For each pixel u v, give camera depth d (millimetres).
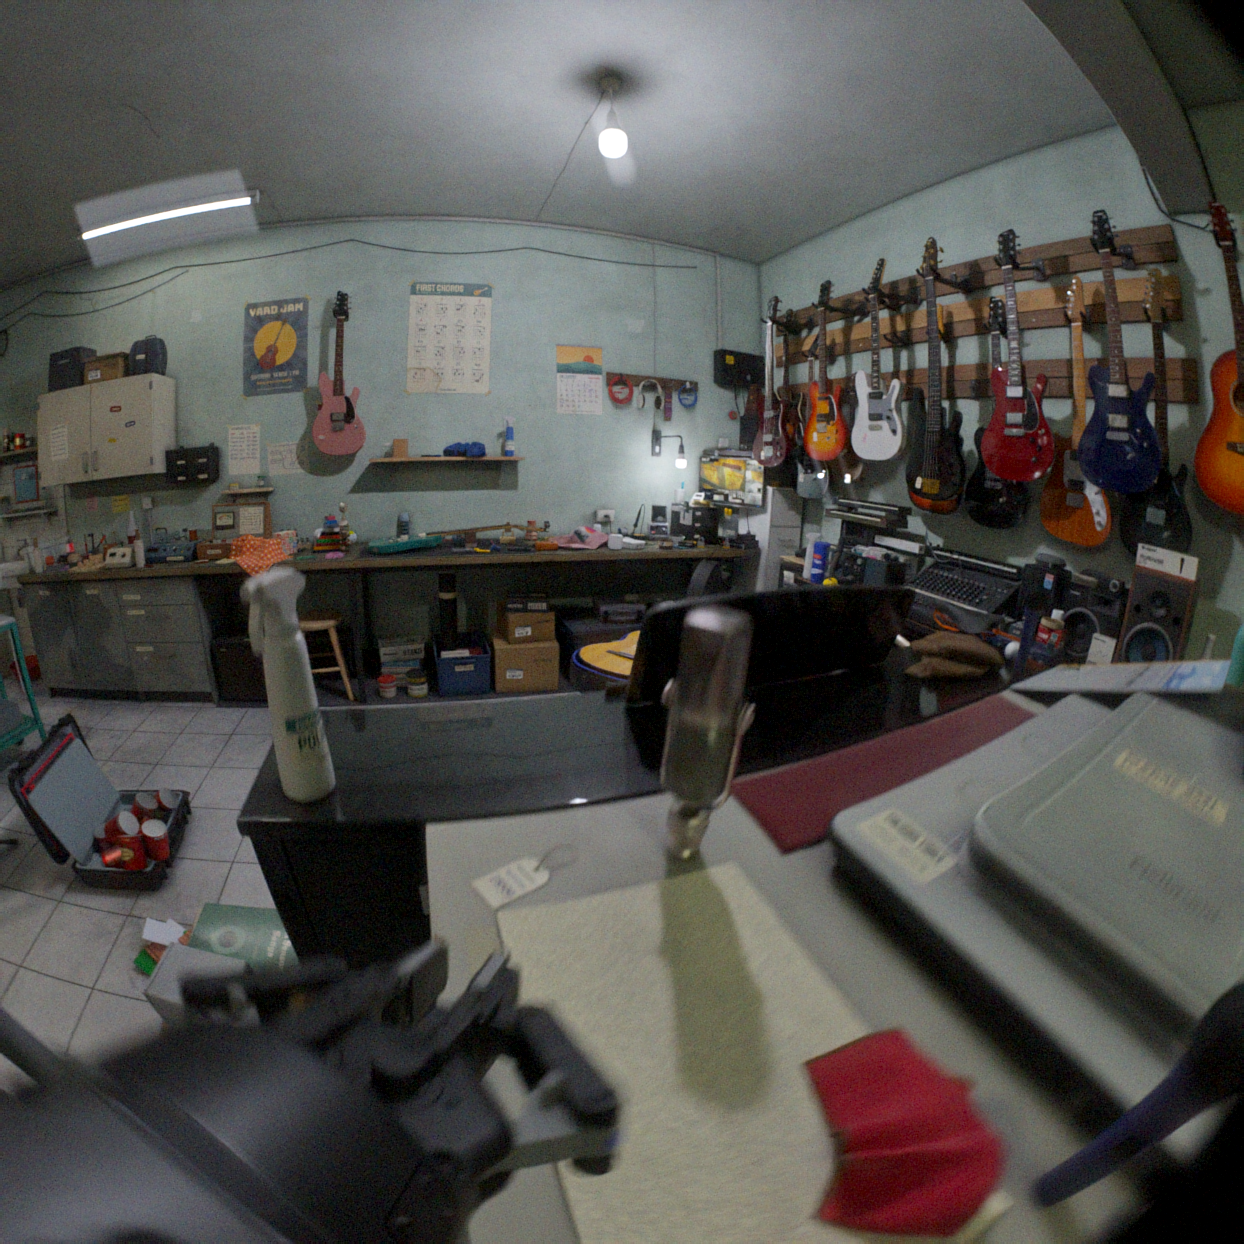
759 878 354
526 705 707
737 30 975
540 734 629
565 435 3110
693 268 3021
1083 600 1113
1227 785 156
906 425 2112
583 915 327
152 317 2348
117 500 2548
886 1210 72
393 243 2607
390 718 655
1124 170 600
